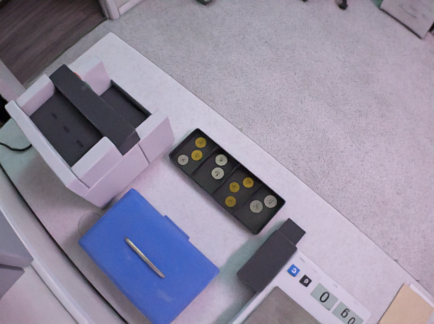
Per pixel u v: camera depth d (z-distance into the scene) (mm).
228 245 679
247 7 2138
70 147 608
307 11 2119
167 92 820
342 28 2059
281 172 734
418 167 1680
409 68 1934
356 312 570
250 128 1795
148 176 740
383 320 598
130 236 610
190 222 700
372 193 1638
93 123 597
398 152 1717
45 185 739
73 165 594
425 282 1443
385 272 641
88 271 665
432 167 1676
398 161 1697
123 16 2149
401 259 1501
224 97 1871
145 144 656
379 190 1642
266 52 1985
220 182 727
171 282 577
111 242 607
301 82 1897
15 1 2342
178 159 747
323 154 1727
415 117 1797
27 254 298
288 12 2115
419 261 1488
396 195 1627
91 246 604
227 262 667
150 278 581
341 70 1926
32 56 2063
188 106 803
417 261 1489
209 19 2102
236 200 711
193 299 584
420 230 1549
